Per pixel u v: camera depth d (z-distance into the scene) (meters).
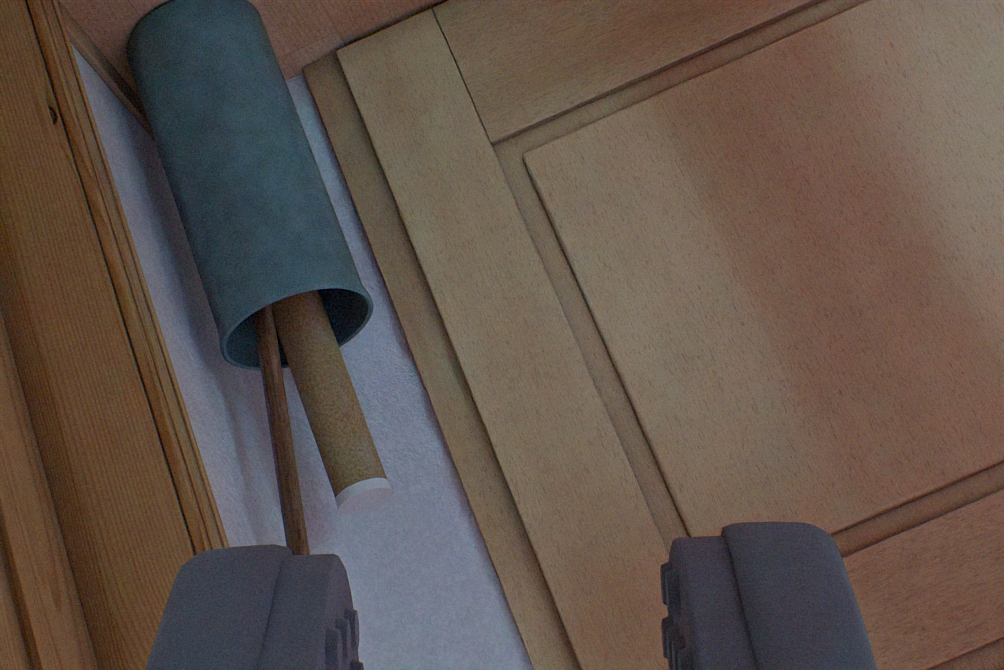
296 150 1.890
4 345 1.597
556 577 1.833
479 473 1.912
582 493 1.862
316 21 2.088
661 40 2.047
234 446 1.834
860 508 1.794
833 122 1.962
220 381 1.903
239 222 1.822
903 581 1.756
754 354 1.880
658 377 1.893
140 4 1.941
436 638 1.867
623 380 1.902
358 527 1.933
